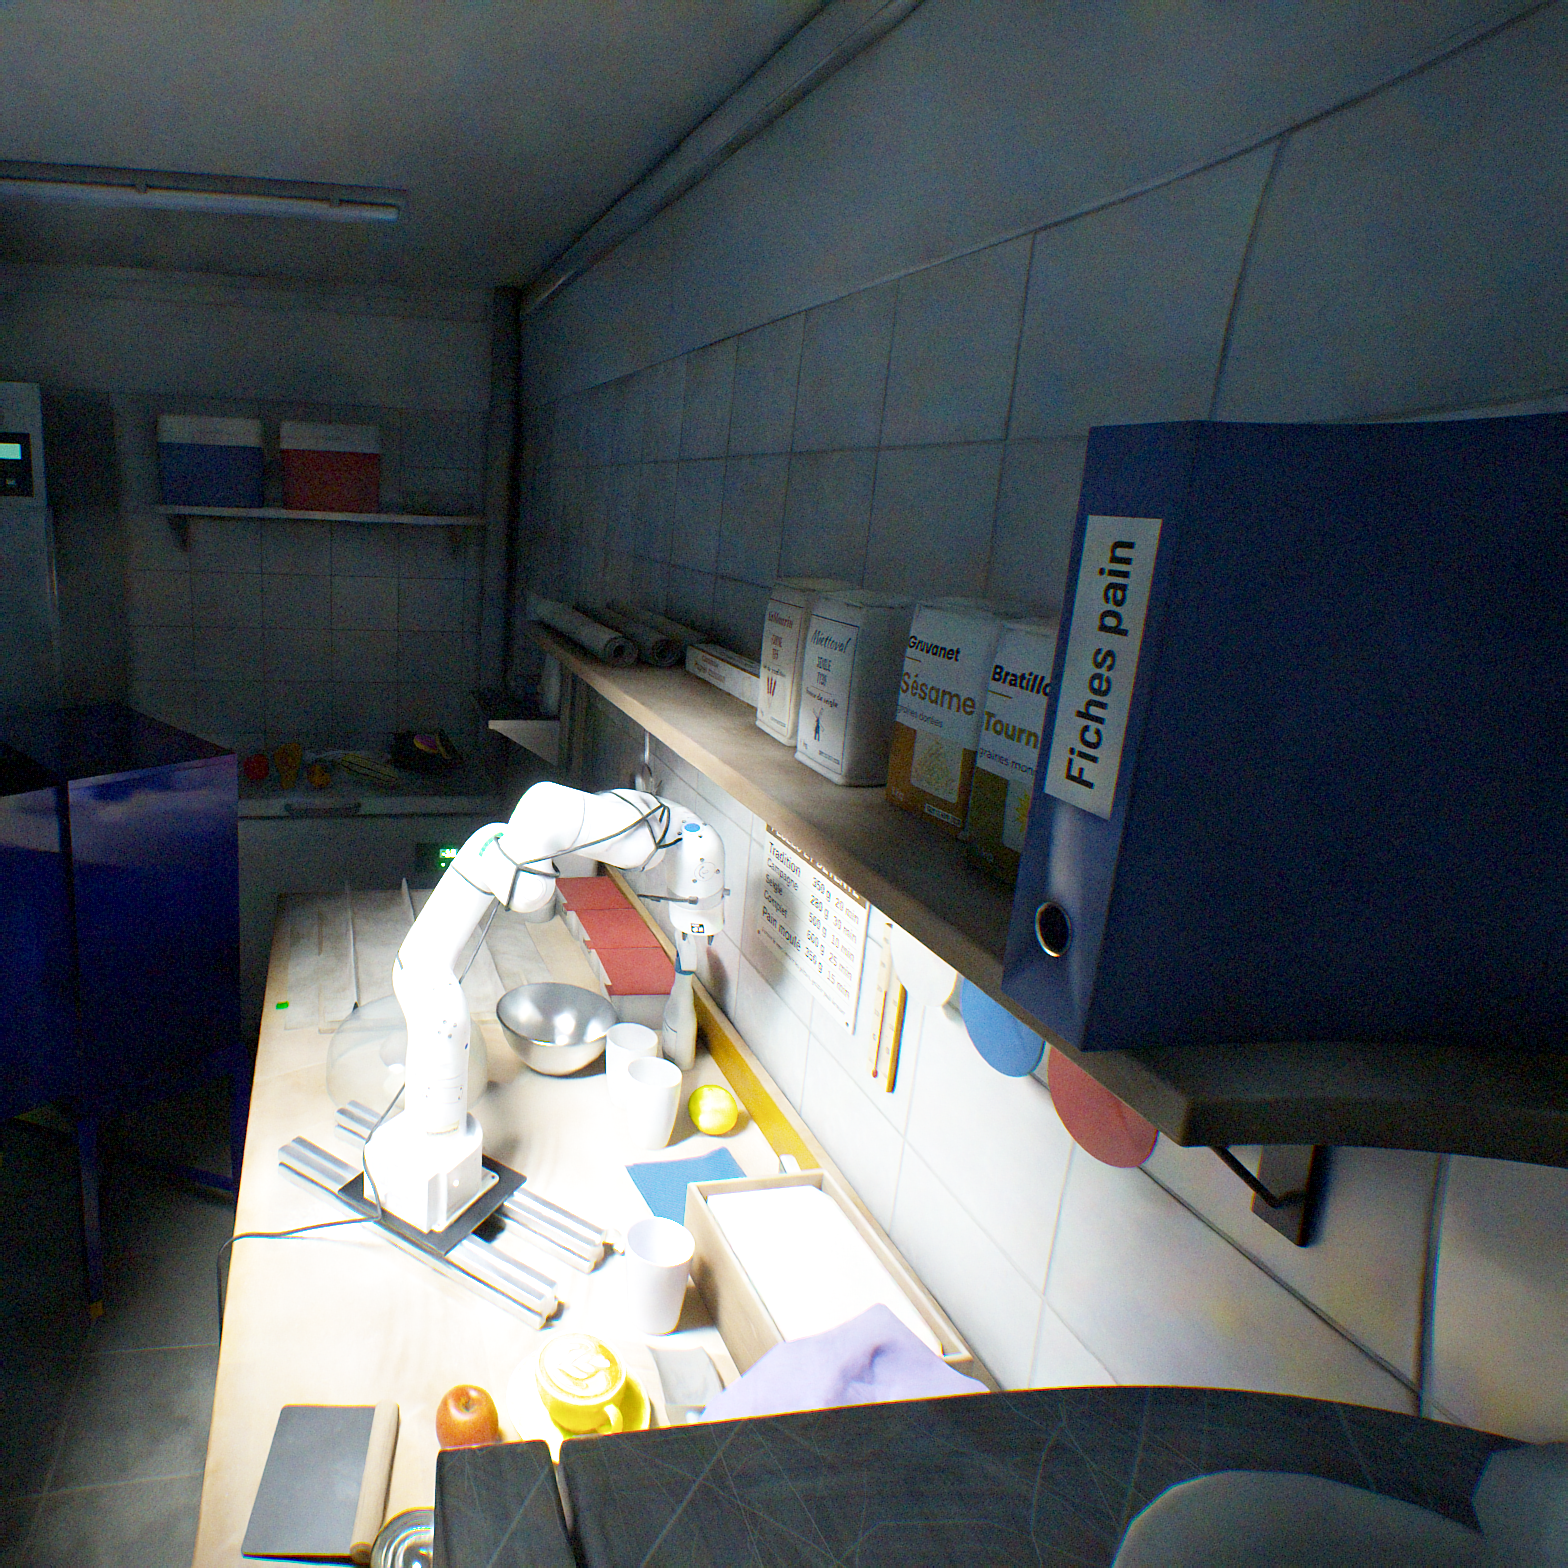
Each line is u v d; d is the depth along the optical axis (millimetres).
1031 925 574
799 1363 995
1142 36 877
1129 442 503
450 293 3585
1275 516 480
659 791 2100
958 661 856
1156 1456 236
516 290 3513
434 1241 1234
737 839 1702
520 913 2258
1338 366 698
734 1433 232
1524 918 552
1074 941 541
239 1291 1206
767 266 1610
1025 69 1011
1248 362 759
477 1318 1181
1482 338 634
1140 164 865
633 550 2285
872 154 1293
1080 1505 223
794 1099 1501
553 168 2187
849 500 1343
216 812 2259
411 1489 973
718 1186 1263
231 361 3532
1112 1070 545
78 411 2996
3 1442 1974
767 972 1590
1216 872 522
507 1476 220
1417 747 521
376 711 3883
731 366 1738
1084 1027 533
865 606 975
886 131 1259
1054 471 964
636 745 2257
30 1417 2024
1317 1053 545
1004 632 772
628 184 2278
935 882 769
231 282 3473
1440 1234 661
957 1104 1111
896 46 1237
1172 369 825
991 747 776
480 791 3335
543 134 1976
